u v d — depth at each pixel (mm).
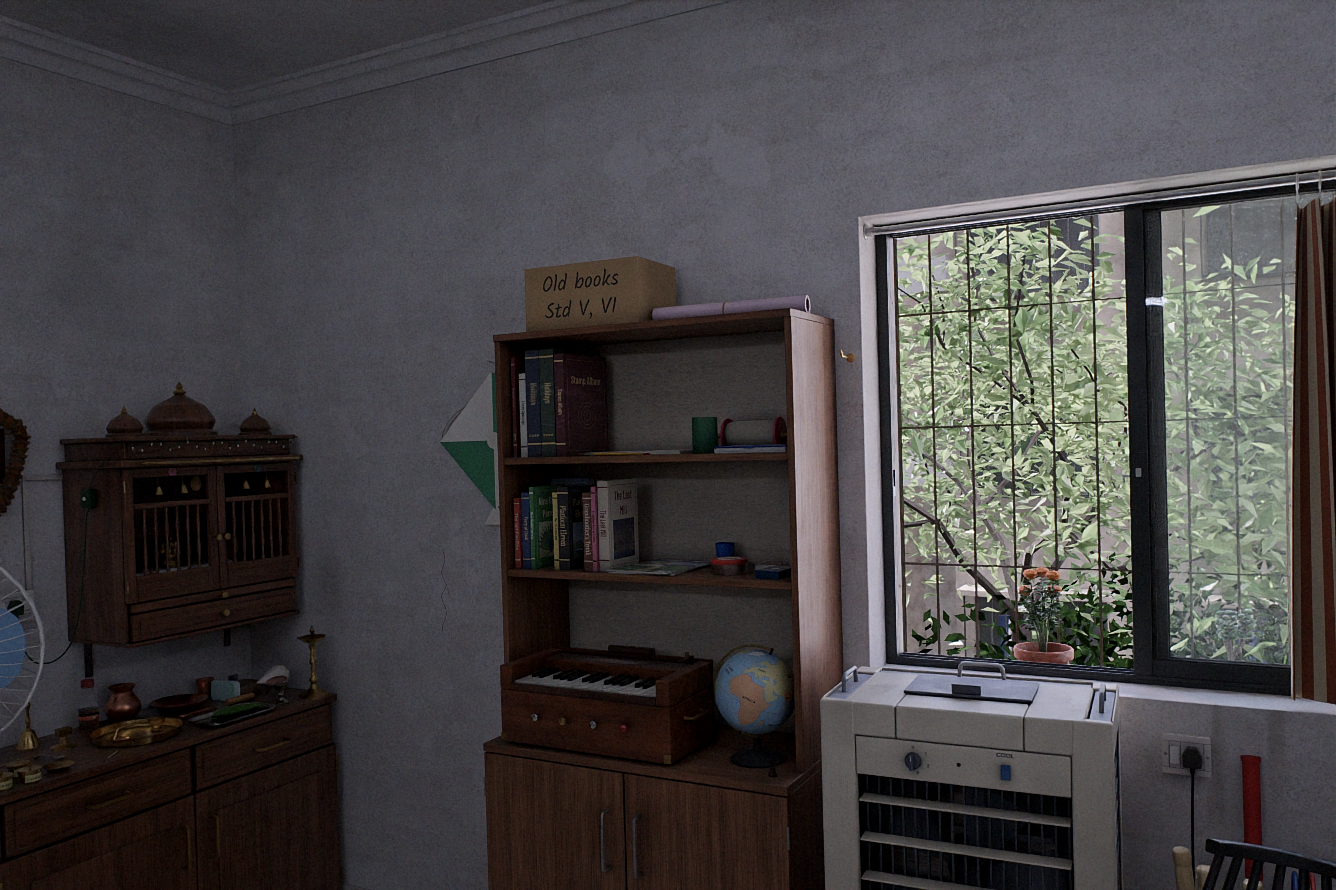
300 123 3510
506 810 2668
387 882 3413
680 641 2855
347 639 3469
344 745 3490
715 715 2810
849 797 2163
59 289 3114
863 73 2574
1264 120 2167
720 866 2377
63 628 3106
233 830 3084
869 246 2664
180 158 3484
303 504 3552
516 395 2792
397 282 3322
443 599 3266
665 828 2444
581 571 2693
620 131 2912
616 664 2694
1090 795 1960
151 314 3379
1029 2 2383
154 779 2864
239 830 3103
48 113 3094
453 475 3233
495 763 2681
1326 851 2149
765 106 2701
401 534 3343
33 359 3042
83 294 3179
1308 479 2181
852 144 2593
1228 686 2347
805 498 2423
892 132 2543
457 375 3215
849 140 2596
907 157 2527
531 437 2759
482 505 3182
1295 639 2207
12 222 2996
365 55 3253
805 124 2650
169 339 3435
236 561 3302
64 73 3130
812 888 2417
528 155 3065
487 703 3193
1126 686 2415
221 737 3065
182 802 2942
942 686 2232
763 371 2715
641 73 2875
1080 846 1970
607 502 2663
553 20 2949
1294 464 2215
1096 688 2215
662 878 2452
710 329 2614
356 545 3439
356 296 3409
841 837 2173
